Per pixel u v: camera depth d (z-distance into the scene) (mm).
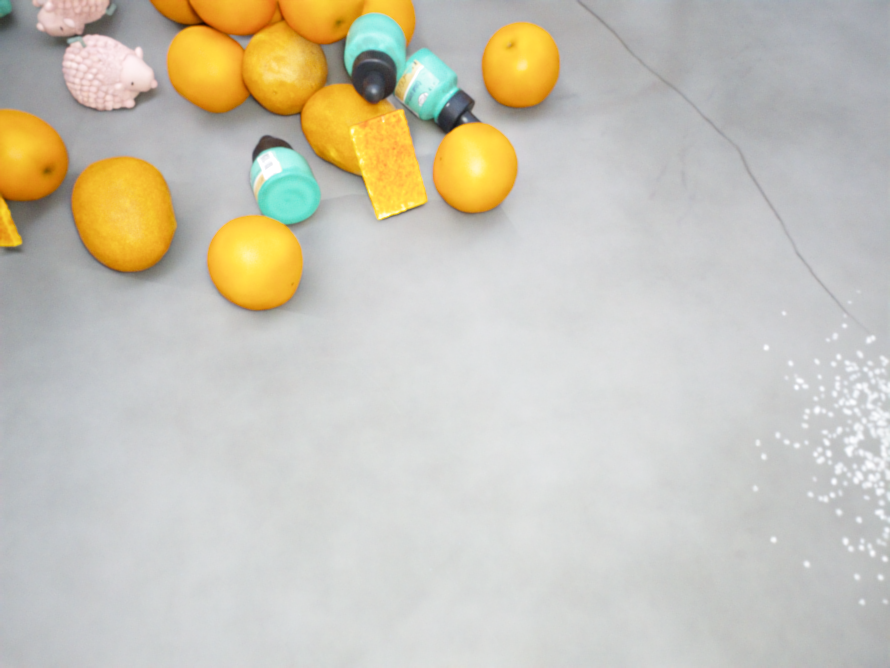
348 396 472
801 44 635
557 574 424
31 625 404
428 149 569
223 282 448
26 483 440
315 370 479
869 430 472
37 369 474
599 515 441
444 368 483
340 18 515
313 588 417
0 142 477
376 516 437
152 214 480
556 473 452
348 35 519
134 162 489
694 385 482
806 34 641
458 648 405
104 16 625
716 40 634
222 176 551
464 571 424
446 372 481
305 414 465
